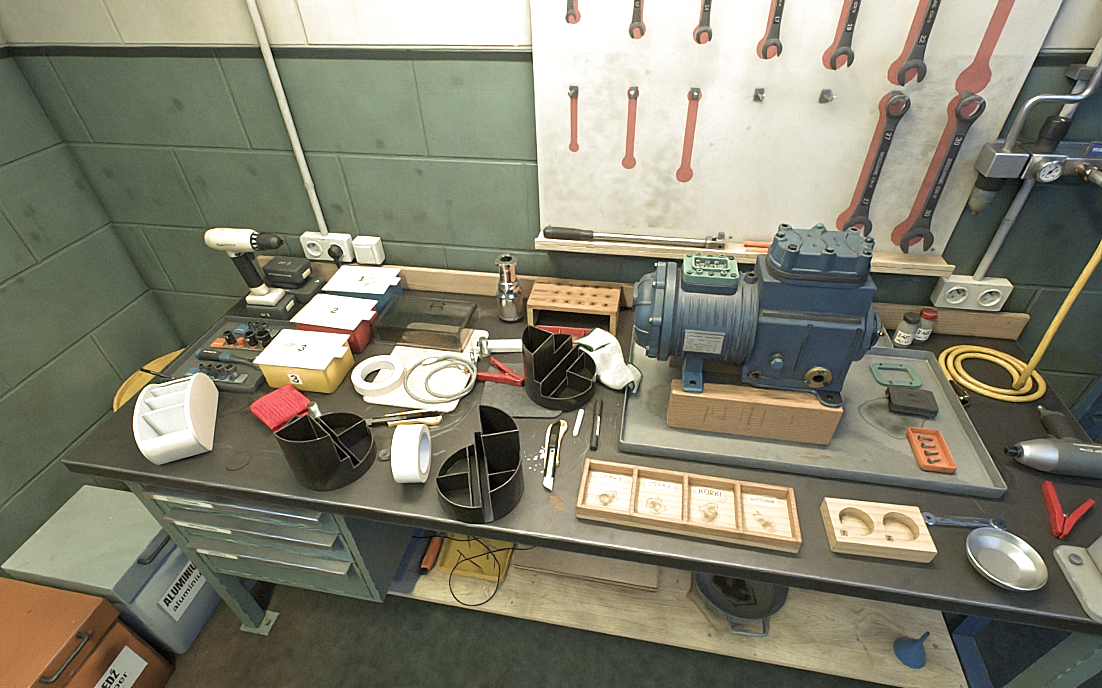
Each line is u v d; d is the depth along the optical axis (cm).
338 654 164.0
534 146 131.0
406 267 158.7
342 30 122.7
